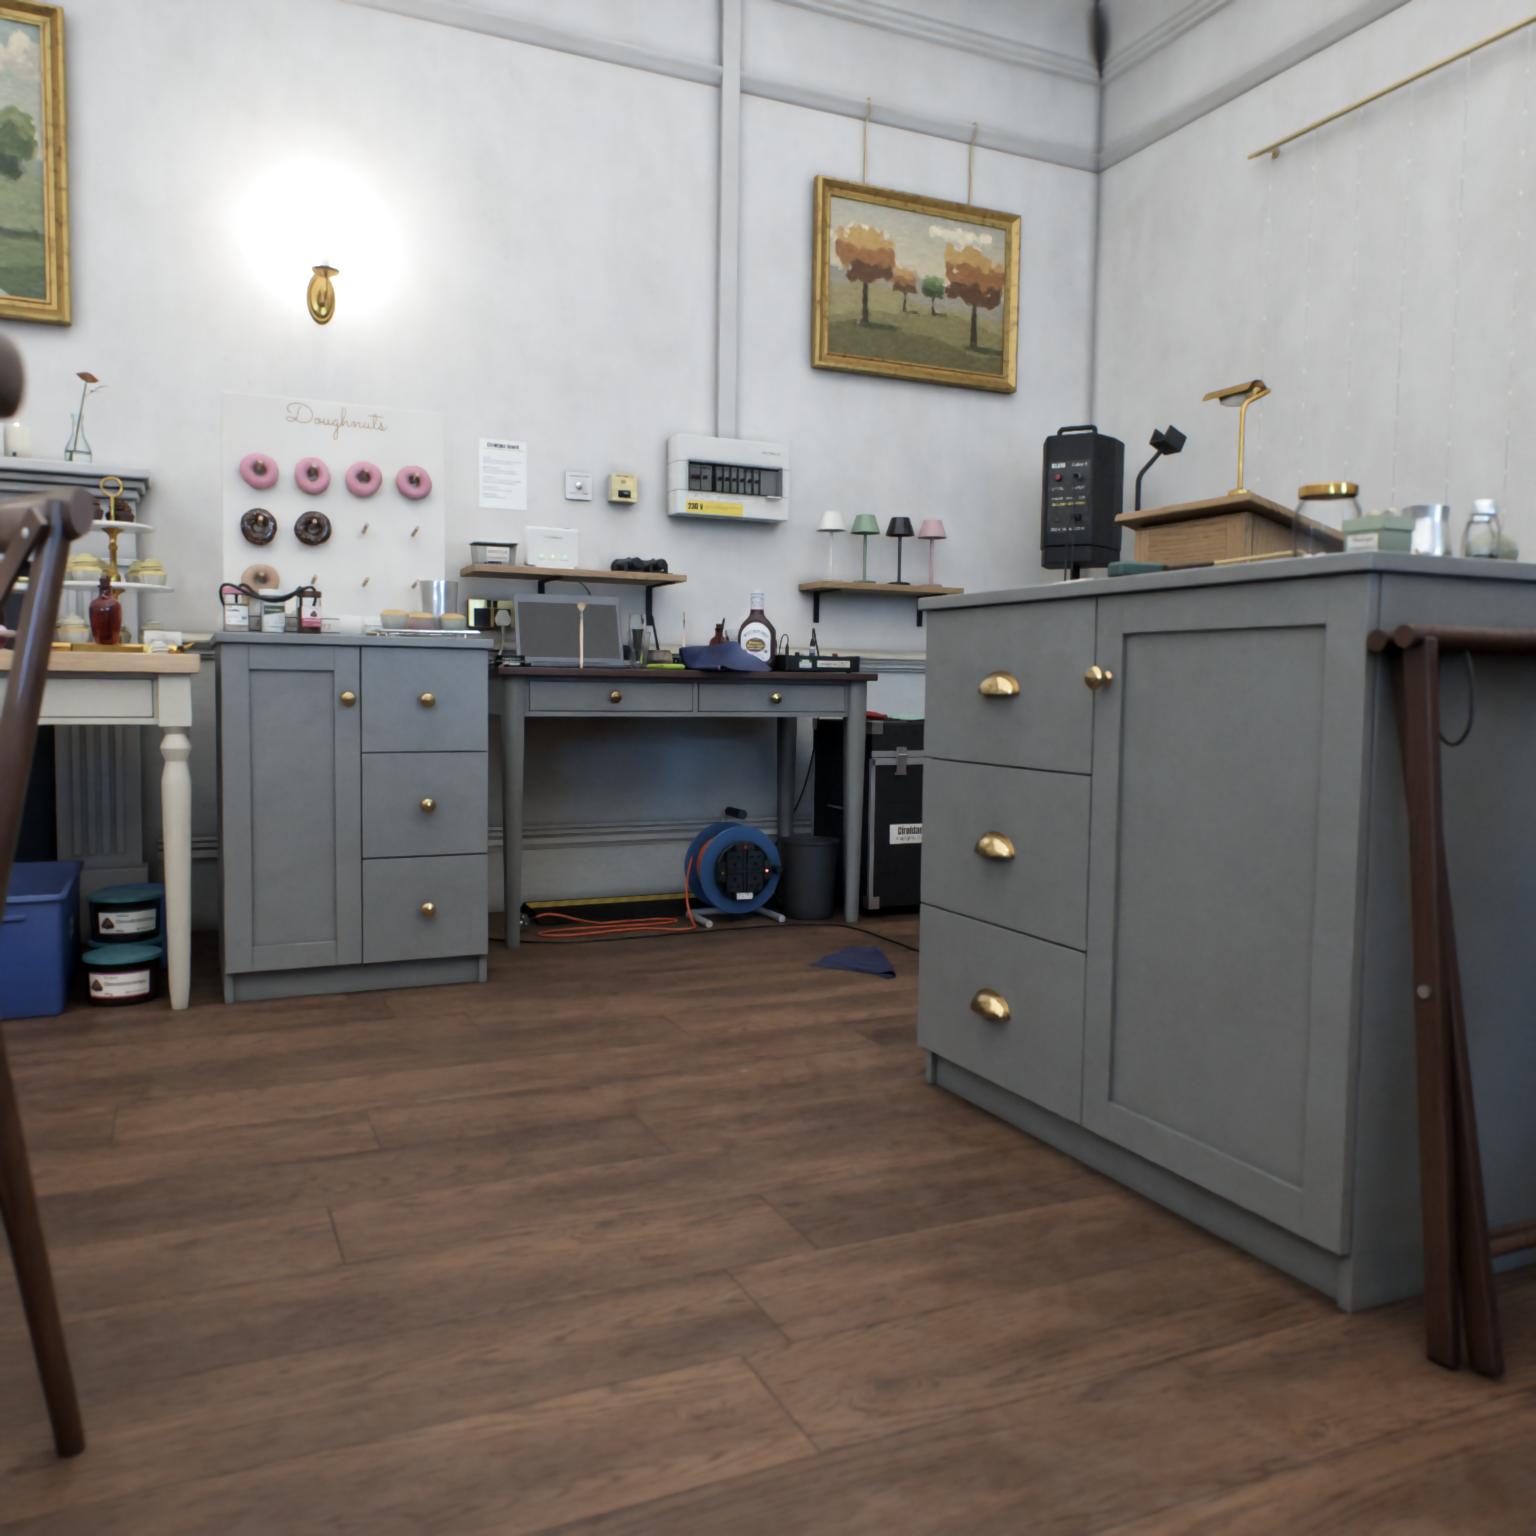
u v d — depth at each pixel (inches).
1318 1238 58.16
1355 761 55.93
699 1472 45.32
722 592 165.57
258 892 109.38
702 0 159.29
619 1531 42.13
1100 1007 71.77
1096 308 187.03
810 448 169.55
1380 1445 47.56
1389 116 141.63
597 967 125.20
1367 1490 44.88
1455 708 57.97
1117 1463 46.20
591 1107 83.96
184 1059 93.39
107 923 113.59
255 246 139.71
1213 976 64.26
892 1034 102.53
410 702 113.40
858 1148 77.17
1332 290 148.86
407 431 127.89
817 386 169.40
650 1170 73.25
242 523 120.93
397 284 146.19
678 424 161.55
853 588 165.67
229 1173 72.05
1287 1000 59.97
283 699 109.22
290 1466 45.39
